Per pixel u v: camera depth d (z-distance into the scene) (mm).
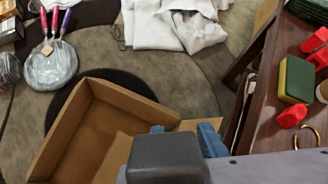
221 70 967
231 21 1032
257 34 615
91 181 887
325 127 341
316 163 87
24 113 983
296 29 395
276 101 361
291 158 96
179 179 77
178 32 951
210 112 924
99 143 922
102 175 890
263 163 99
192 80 964
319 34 336
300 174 84
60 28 1085
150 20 1016
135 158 88
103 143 921
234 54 984
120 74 994
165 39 985
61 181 895
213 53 991
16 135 961
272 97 363
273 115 355
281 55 382
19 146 948
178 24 930
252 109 479
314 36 340
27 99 999
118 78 990
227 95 937
